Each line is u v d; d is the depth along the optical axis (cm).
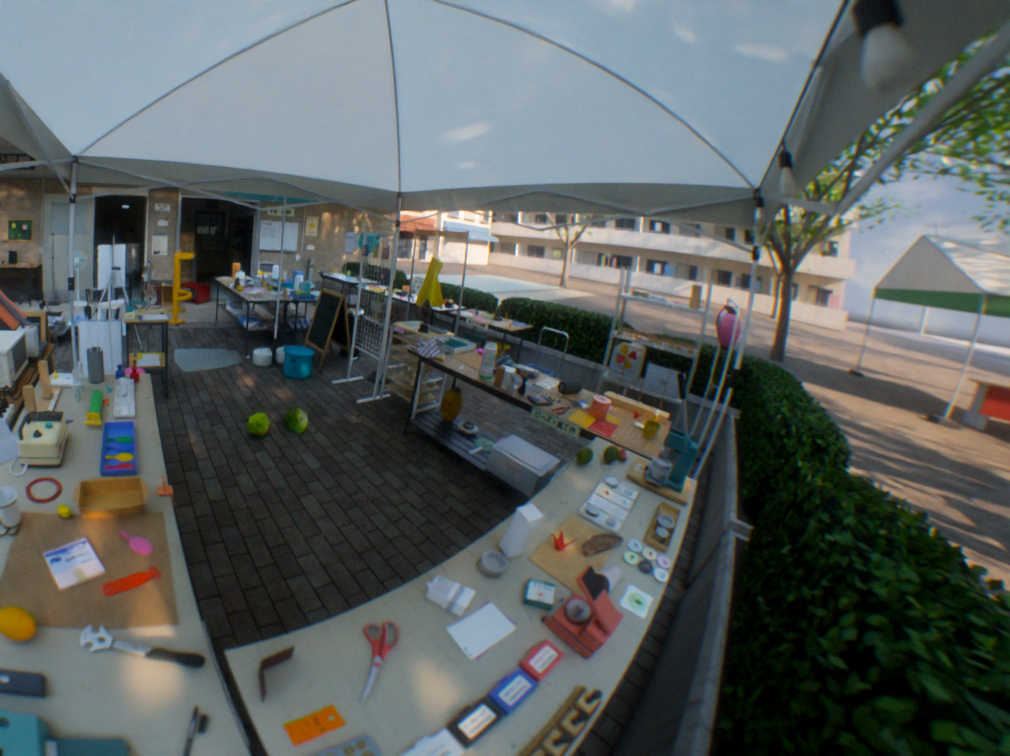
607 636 20.6
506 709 18.8
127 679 34.1
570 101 117.2
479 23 117.7
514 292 1071.4
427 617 48.5
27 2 61.0
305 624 95.2
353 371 370.5
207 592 110.0
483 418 256.2
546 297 985.2
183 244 832.6
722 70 27.1
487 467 171.6
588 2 51.1
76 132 181.4
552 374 272.3
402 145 249.5
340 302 366.2
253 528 150.6
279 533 147.6
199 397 294.5
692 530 60.7
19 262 566.8
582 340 270.7
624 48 60.9
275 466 204.5
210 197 666.0
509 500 153.2
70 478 90.6
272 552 135.0
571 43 89.1
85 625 44.1
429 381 263.0
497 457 166.3
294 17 143.7
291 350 352.0
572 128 129.3
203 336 468.4
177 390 303.4
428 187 288.2
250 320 448.6
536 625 36.2
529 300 345.1
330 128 226.0
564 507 71.3
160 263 659.7
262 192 280.5
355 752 19.6
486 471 170.4
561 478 85.5
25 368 157.9
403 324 289.8
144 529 75.7
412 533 142.2
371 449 223.4
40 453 91.3
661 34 38.6
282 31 152.3
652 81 66.2
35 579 51.9
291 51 165.9
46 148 156.0
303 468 202.9
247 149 244.9
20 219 556.9
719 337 91.7
